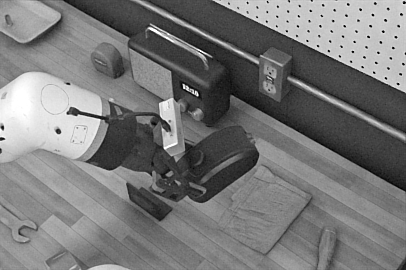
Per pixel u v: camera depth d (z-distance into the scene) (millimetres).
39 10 1787
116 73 1603
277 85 1405
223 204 1344
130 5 1681
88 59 1664
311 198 1341
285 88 1427
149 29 1442
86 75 1625
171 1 1547
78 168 1428
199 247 1279
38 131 871
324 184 1363
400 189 1344
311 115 1456
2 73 1647
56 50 1694
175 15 1563
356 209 1318
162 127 946
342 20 1191
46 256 1285
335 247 1262
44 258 1282
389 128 1289
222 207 1339
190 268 1250
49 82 878
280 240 1280
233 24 1442
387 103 1270
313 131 1488
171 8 1565
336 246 1264
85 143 907
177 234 1302
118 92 1578
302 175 1382
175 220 1324
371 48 1185
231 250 1271
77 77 1622
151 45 1453
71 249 1293
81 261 1273
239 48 1471
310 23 1252
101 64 1598
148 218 1331
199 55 1374
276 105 1522
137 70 1513
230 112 1514
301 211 1314
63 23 1766
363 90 1293
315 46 1282
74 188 1393
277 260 1251
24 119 857
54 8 1812
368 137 1371
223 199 1352
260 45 1424
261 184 1362
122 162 952
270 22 1328
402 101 1239
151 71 1471
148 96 1564
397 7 1089
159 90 1501
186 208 1342
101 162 945
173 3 1546
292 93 1453
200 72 1386
